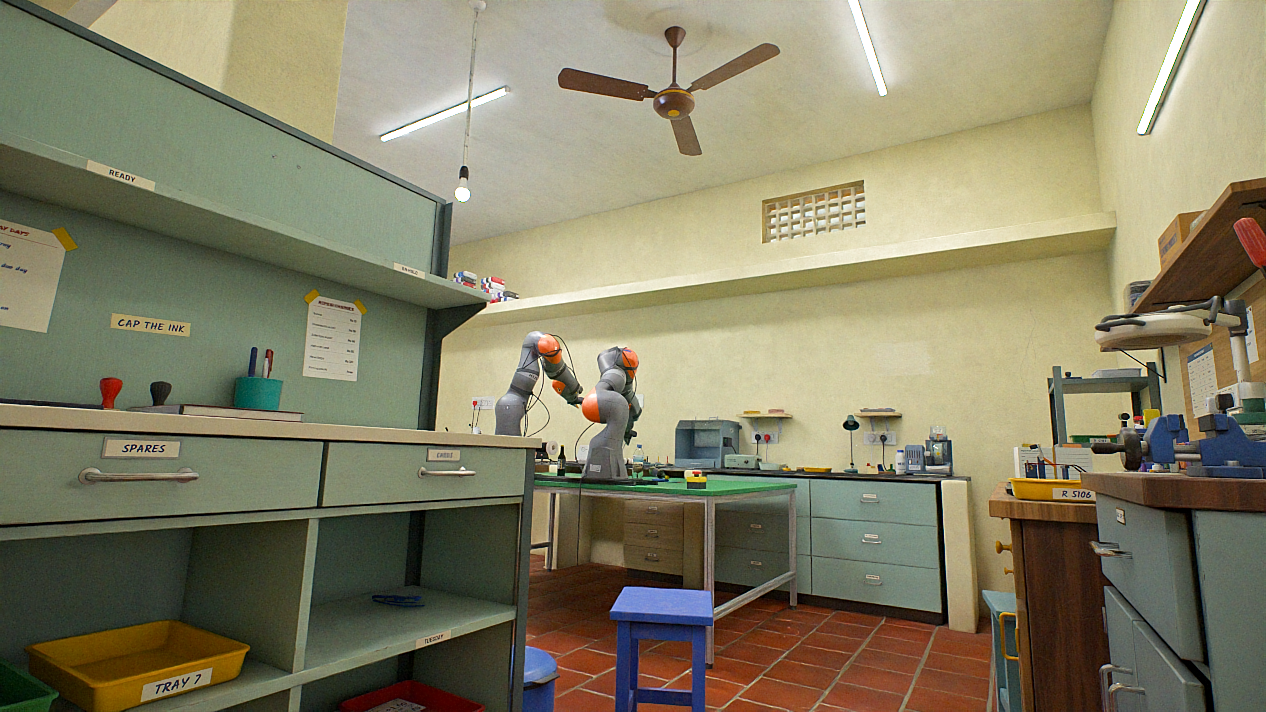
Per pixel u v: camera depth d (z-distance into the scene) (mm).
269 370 1115
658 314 4992
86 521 665
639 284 4641
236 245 1072
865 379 4059
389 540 1367
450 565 1351
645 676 2411
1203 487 584
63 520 635
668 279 4511
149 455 701
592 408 3044
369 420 1343
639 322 5078
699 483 2708
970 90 3549
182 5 1446
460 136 4225
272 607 883
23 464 612
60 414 632
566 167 4637
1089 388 2791
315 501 868
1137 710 829
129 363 978
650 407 4899
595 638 2893
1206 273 1531
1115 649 981
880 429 3962
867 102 3695
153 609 986
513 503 1283
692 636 1627
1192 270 1511
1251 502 566
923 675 2510
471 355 6077
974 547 3536
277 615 873
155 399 926
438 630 1057
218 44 1188
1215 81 1691
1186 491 590
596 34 3164
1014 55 3237
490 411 5824
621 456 3038
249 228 987
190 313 1057
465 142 2843
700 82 2933
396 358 1413
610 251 5352
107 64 977
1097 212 3521
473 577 1310
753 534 3879
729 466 4065
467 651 1288
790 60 3327
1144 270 2627
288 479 837
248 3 1204
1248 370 1411
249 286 1143
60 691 735
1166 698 657
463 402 6036
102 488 664
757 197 4679
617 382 3214
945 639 3041
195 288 1065
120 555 953
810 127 3988
